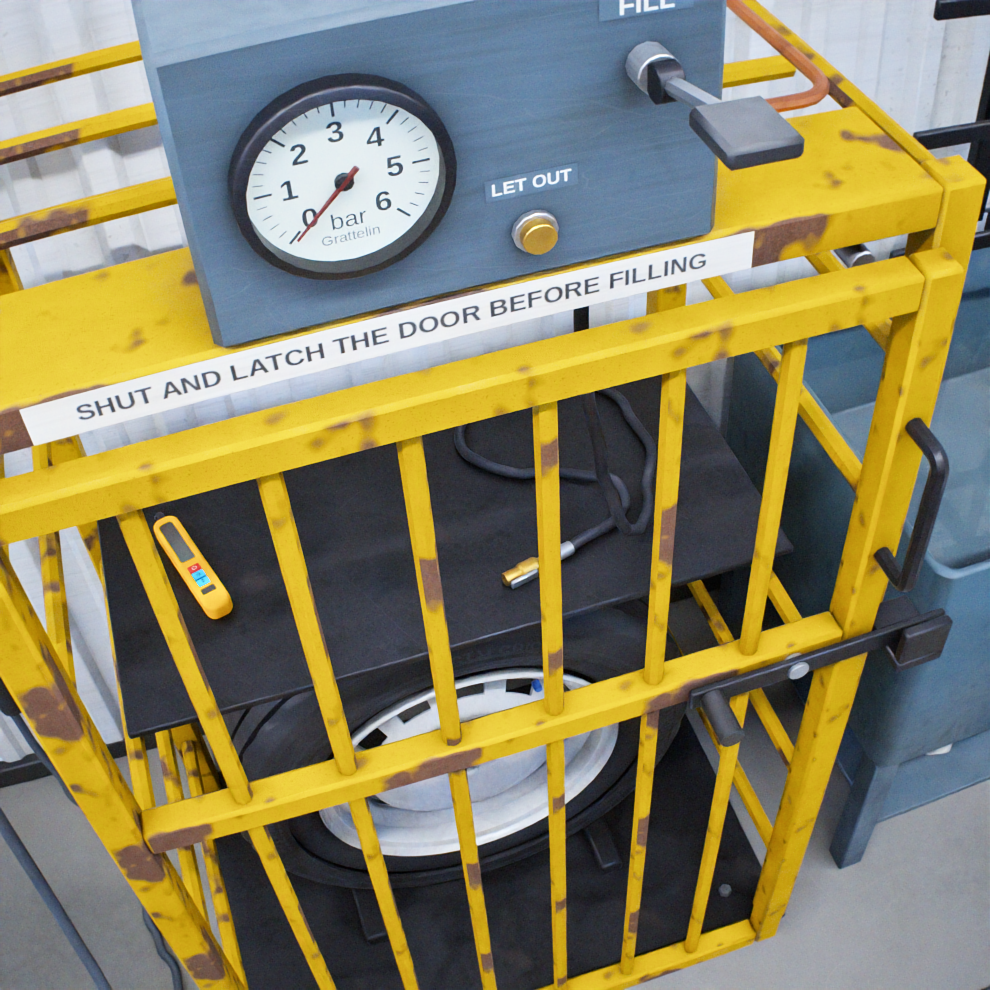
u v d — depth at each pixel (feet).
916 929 5.802
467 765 3.741
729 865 6.128
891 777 5.452
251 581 4.455
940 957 5.684
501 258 2.624
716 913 5.953
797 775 4.603
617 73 2.383
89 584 5.904
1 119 4.160
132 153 4.447
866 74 5.116
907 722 4.956
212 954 4.181
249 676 4.169
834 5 4.849
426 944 5.952
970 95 5.350
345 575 4.446
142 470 2.581
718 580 7.306
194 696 3.181
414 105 2.247
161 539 4.538
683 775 6.511
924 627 3.806
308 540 4.572
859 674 4.385
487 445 4.848
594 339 2.764
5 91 3.694
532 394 2.750
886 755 5.153
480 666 4.836
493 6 2.207
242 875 6.268
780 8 4.795
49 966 5.960
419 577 3.131
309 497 4.720
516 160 2.462
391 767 3.650
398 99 2.228
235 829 3.626
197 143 2.229
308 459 2.688
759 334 2.827
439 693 3.490
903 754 5.160
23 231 3.072
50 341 2.661
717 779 4.420
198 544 4.593
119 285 2.783
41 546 3.906
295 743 4.862
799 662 3.833
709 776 6.494
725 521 4.501
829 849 6.135
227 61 2.133
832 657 3.876
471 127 2.378
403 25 2.184
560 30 2.281
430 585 3.139
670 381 2.894
